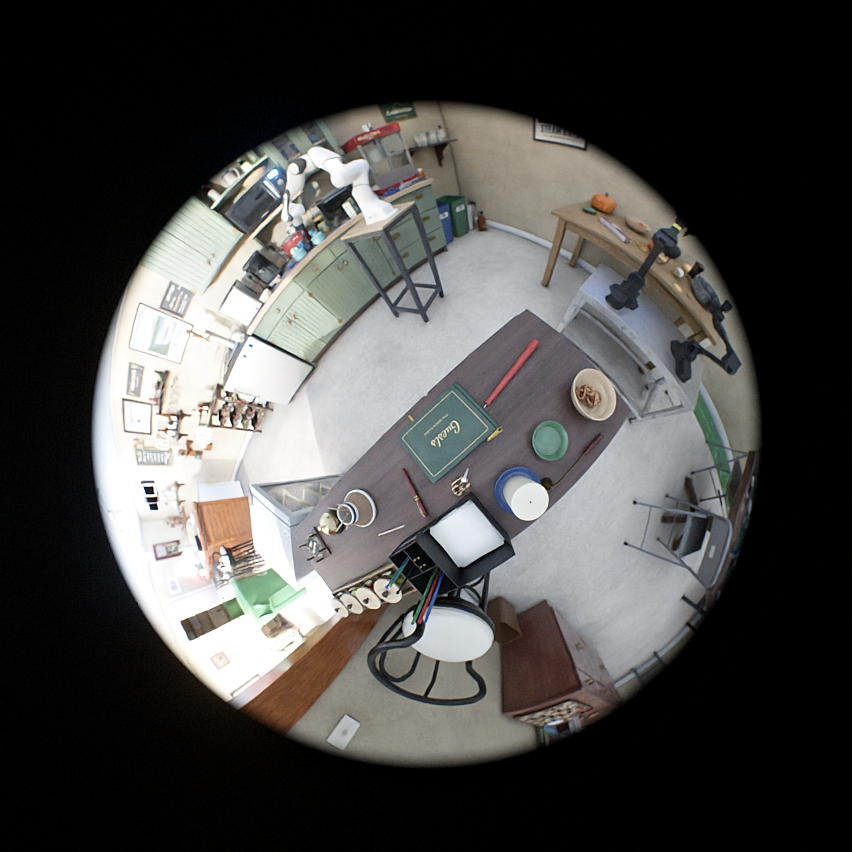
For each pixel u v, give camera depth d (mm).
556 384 354
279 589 1246
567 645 435
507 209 990
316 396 1721
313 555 490
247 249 599
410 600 742
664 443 727
